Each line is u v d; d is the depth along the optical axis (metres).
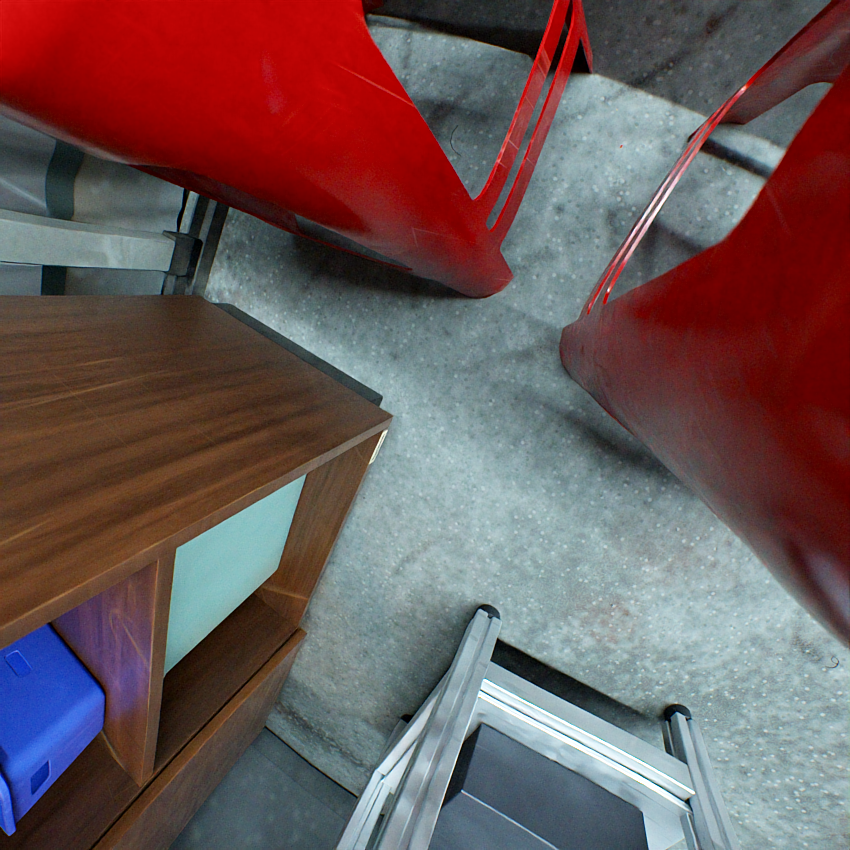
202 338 0.473
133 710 0.317
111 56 0.109
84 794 0.353
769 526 0.099
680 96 0.373
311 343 0.618
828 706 0.445
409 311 0.551
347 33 0.137
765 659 0.464
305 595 0.633
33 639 0.330
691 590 0.486
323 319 0.602
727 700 0.494
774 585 0.443
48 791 0.344
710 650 0.491
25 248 0.387
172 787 0.417
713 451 0.125
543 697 0.473
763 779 0.498
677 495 0.472
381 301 0.562
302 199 0.226
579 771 0.441
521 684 0.483
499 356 0.520
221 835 0.697
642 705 0.546
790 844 0.504
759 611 0.456
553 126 0.431
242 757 0.841
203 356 0.435
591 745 0.439
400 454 0.603
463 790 0.387
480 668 0.486
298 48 0.131
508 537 0.569
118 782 0.370
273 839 0.727
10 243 0.372
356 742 0.817
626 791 0.423
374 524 0.649
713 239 0.397
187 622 0.422
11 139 0.531
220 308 0.619
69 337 0.342
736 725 0.497
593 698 0.575
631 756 0.423
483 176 0.475
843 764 0.454
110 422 0.277
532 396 0.516
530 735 0.455
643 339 0.184
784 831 0.503
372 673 0.735
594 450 0.501
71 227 0.428
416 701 0.712
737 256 0.103
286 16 0.119
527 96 0.278
